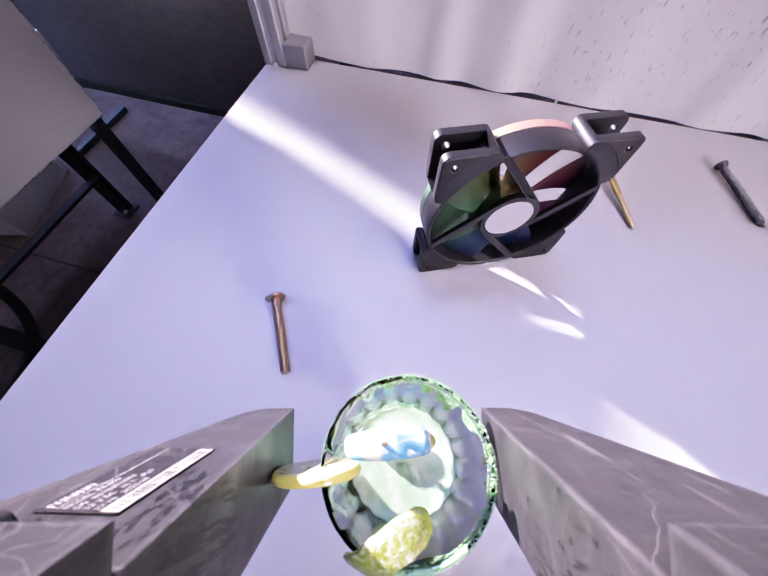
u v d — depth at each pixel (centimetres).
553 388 23.2
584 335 25.0
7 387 94.8
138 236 28.6
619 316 25.8
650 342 24.9
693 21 29.7
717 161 34.2
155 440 21.2
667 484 5.6
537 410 22.5
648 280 27.4
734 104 33.8
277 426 9.0
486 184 21.1
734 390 23.3
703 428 22.1
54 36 105.2
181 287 26.4
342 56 40.9
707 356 24.4
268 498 8.3
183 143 143.1
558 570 5.8
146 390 22.7
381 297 26.3
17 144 68.9
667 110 36.4
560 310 26.0
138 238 28.5
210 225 29.3
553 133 17.7
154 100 115.8
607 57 33.5
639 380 23.5
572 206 23.9
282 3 36.7
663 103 36.0
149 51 100.1
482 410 10.4
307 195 31.1
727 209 31.1
